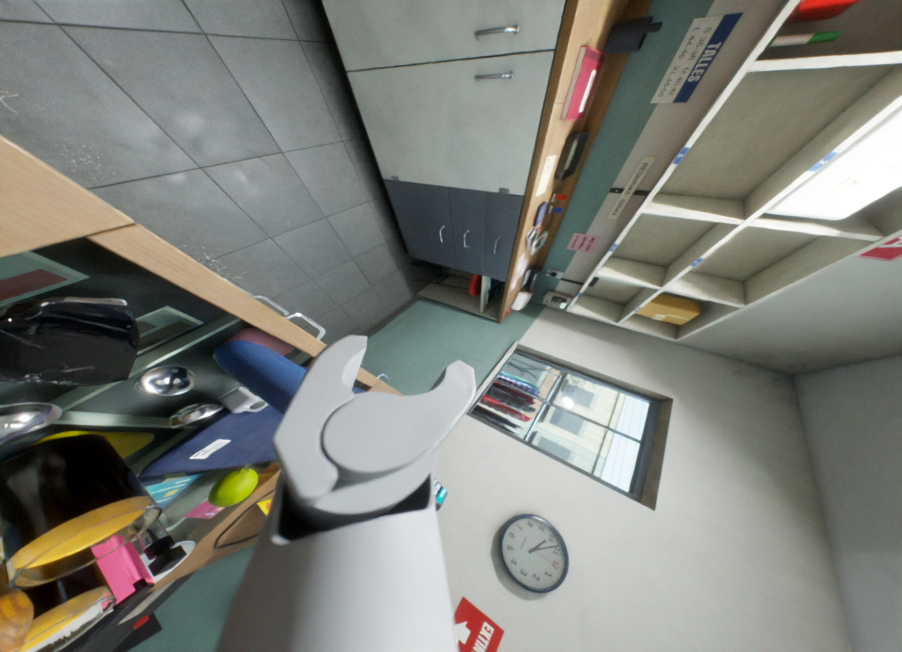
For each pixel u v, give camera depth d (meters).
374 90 0.815
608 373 1.496
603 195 1.084
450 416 0.115
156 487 0.313
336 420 0.093
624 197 1.046
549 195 1.031
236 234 0.878
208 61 0.632
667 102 0.770
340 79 0.872
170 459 0.287
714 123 0.759
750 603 0.829
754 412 1.288
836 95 0.626
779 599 0.832
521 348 1.745
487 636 0.802
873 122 0.523
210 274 0.236
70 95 0.518
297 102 0.813
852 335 1.095
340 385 0.110
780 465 1.112
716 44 0.646
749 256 1.016
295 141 0.866
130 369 0.218
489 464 1.167
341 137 0.977
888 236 0.652
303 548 0.066
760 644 0.769
